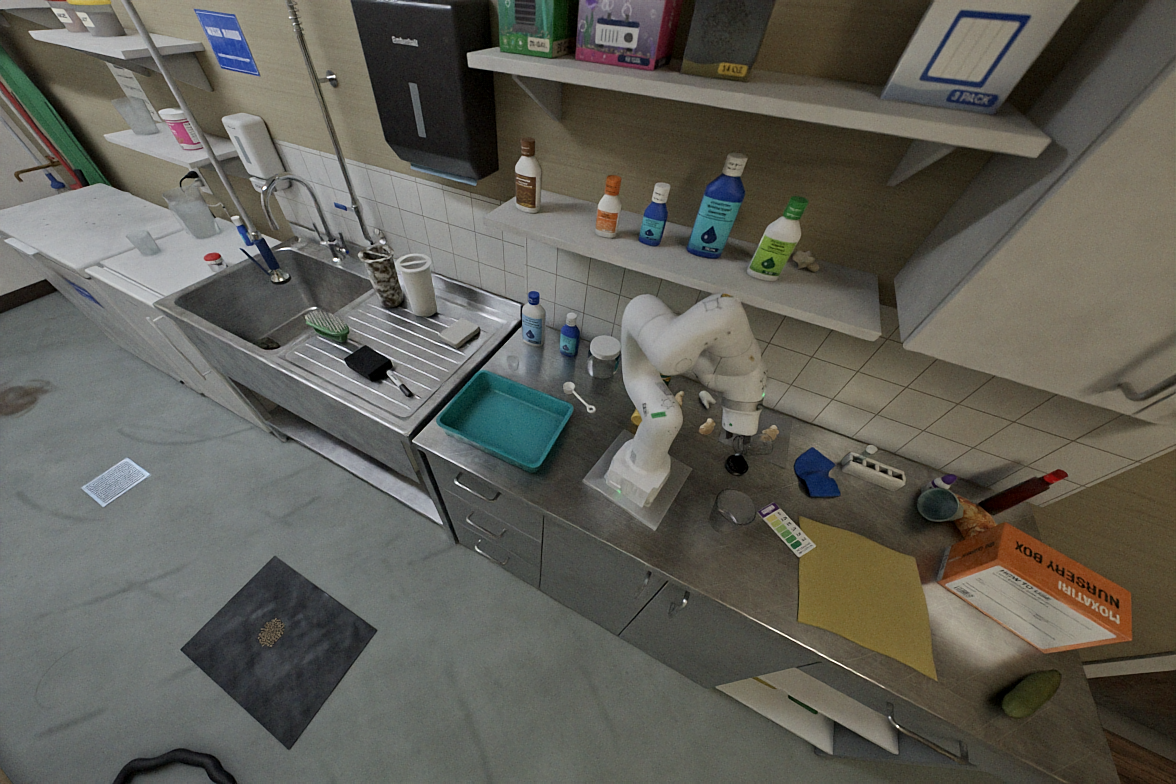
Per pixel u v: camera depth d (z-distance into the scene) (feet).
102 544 5.580
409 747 4.285
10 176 8.246
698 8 1.932
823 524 3.057
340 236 5.019
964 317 1.947
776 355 3.454
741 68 2.013
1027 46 1.601
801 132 2.413
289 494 6.193
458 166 3.299
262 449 6.721
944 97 1.797
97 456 6.511
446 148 3.181
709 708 4.609
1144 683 4.236
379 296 4.600
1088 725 2.296
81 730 4.276
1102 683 4.515
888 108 1.769
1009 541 2.517
